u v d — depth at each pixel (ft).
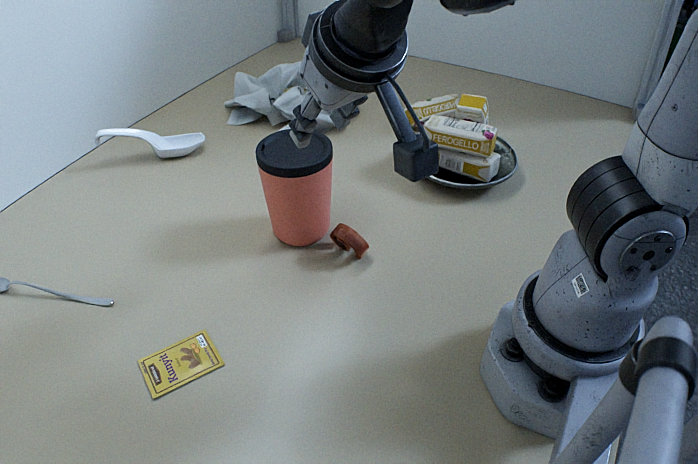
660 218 0.936
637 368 0.511
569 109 2.978
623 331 1.136
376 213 2.195
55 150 2.474
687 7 13.607
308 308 1.782
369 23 0.904
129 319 1.744
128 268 1.951
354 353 1.626
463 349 1.624
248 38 3.627
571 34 2.953
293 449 1.365
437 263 1.945
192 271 1.935
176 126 2.872
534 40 3.108
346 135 2.730
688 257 5.242
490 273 1.894
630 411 0.635
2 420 1.396
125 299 1.821
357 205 2.242
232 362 1.603
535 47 3.134
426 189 2.327
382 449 1.360
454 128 2.222
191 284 1.881
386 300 1.804
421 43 3.552
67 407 1.452
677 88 0.839
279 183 1.781
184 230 2.131
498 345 1.451
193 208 2.250
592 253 1.035
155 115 2.999
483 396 1.482
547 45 3.082
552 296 1.224
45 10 2.140
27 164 2.341
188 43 3.103
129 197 2.331
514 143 2.647
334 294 1.832
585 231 1.064
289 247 2.035
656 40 2.600
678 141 0.857
